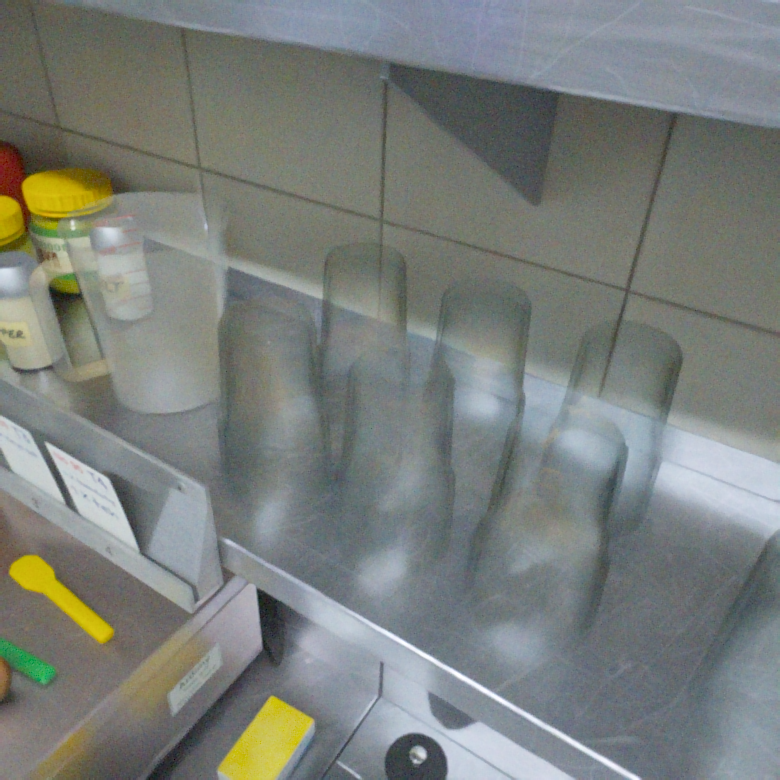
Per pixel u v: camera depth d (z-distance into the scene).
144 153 0.672
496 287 0.527
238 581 0.816
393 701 0.898
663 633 0.393
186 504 0.426
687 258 0.440
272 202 0.610
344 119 0.529
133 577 0.801
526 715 0.351
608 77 0.188
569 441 0.529
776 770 0.334
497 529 0.452
